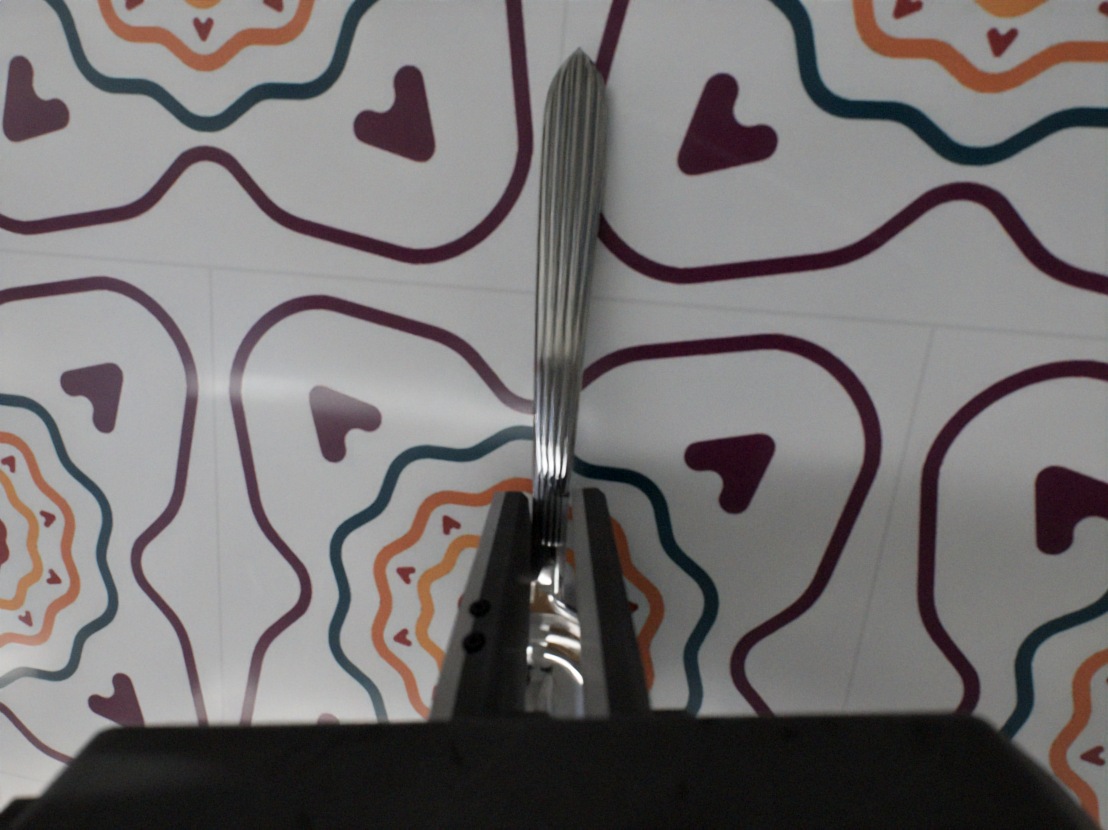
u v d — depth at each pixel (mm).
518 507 93
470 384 113
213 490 128
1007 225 94
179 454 127
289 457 123
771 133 97
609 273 105
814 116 95
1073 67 88
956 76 91
